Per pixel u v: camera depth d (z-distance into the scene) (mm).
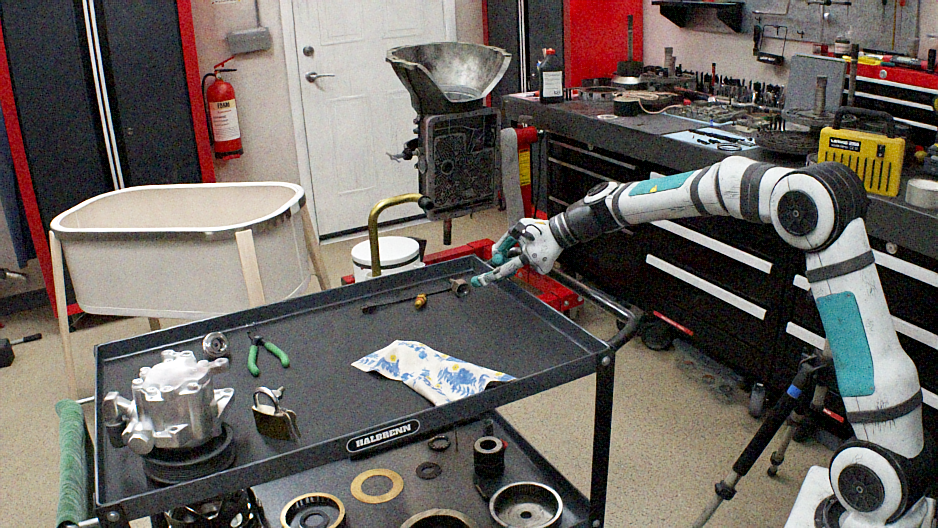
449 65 2754
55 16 2486
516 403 2346
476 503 1198
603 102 2835
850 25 2241
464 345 1076
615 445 2096
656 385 2396
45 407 2363
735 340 2156
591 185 2706
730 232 2087
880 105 2021
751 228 2003
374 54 3698
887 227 1528
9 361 2652
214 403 793
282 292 2185
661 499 1848
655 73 2864
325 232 3904
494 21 3770
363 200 3953
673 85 2787
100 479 751
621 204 1063
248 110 3469
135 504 712
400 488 1241
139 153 2848
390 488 1244
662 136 2207
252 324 1173
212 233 1982
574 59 3228
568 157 2805
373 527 1147
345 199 3898
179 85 2840
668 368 2496
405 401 937
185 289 2101
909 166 1728
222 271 2057
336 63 3614
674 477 1931
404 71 2446
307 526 1146
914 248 1469
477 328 1127
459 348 1068
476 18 3908
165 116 2853
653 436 2123
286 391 969
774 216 803
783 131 2020
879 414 726
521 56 3599
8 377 2570
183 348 1097
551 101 2853
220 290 2082
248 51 3367
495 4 3717
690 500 1833
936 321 1489
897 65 1980
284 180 3688
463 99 2514
